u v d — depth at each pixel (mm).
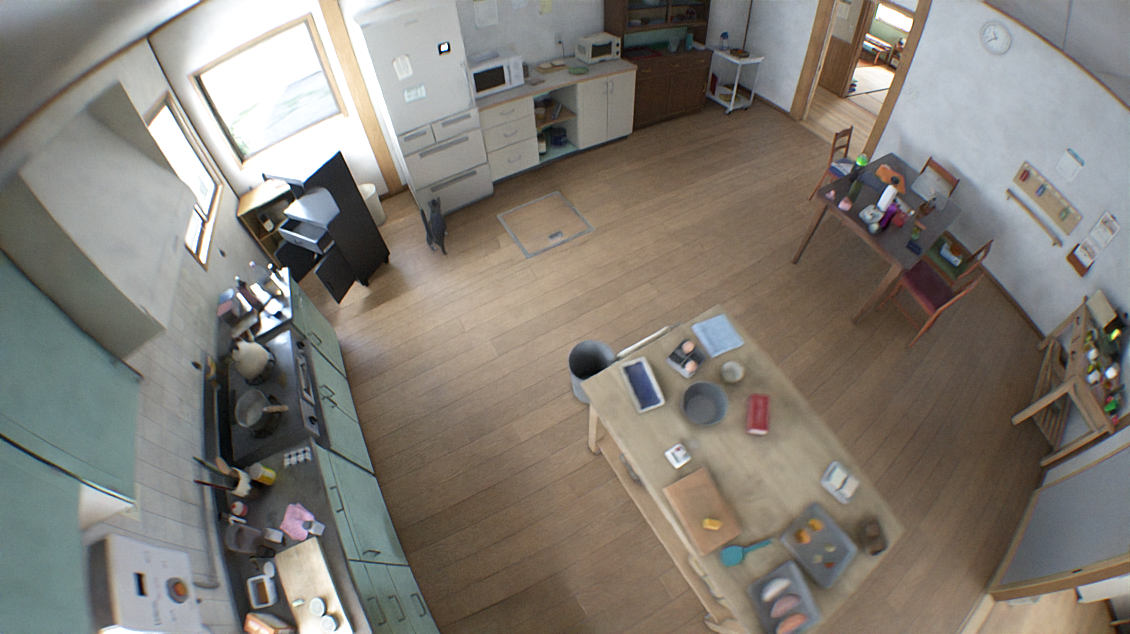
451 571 1932
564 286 3041
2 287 351
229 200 2734
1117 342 1292
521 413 2478
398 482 2243
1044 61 1318
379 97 2693
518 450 2340
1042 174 1834
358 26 2049
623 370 1649
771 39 4102
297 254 2965
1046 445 1734
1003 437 1905
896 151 3376
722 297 2893
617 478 2204
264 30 2117
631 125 4021
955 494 1785
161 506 963
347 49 2608
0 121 297
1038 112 1621
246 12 1929
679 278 3021
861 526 1150
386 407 2542
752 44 4409
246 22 1985
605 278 3062
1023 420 1927
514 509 2134
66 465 443
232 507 1295
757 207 3469
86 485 493
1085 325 1468
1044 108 1542
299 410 1664
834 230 3264
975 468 1843
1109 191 1164
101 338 712
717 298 2890
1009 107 1895
